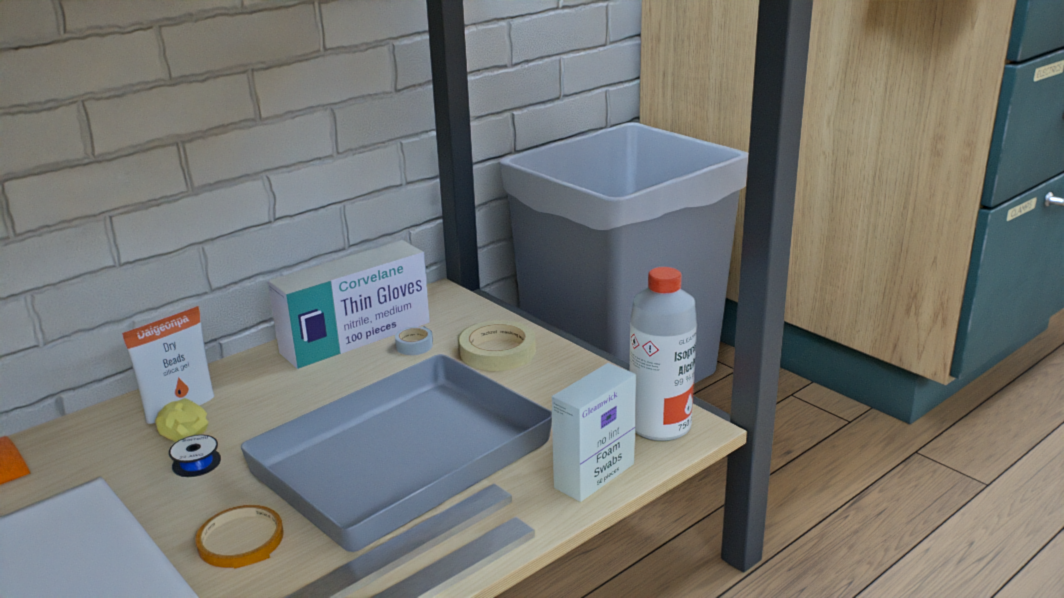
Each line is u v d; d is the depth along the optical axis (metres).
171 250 1.343
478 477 1.111
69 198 1.234
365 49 1.440
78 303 1.283
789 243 1.109
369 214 1.537
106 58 1.210
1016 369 1.734
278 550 1.026
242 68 1.327
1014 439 1.544
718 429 1.203
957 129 1.364
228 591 0.973
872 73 1.436
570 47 1.699
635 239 1.466
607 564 1.313
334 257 1.520
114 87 1.227
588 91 1.760
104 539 1.047
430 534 1.026
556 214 1.513
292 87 1.384
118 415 1.271
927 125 1.396
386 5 1.440
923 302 1.488
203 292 1.394
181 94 1.285
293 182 1.432
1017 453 1.510
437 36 1.438
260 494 1.112
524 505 1.081
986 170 1.355
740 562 1.286
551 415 1.170
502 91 1.632
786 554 1.321
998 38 1.284
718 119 1.681
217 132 1.333
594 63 1.748
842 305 1.604
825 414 1.623
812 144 1.552
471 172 1.540
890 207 1.481
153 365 1.224
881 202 1.490
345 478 1.130
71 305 1.278
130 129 1.256
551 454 1.166
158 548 1.033
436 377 1.315
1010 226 1.427
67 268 1.260
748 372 1.170
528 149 1.711
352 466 1.151
